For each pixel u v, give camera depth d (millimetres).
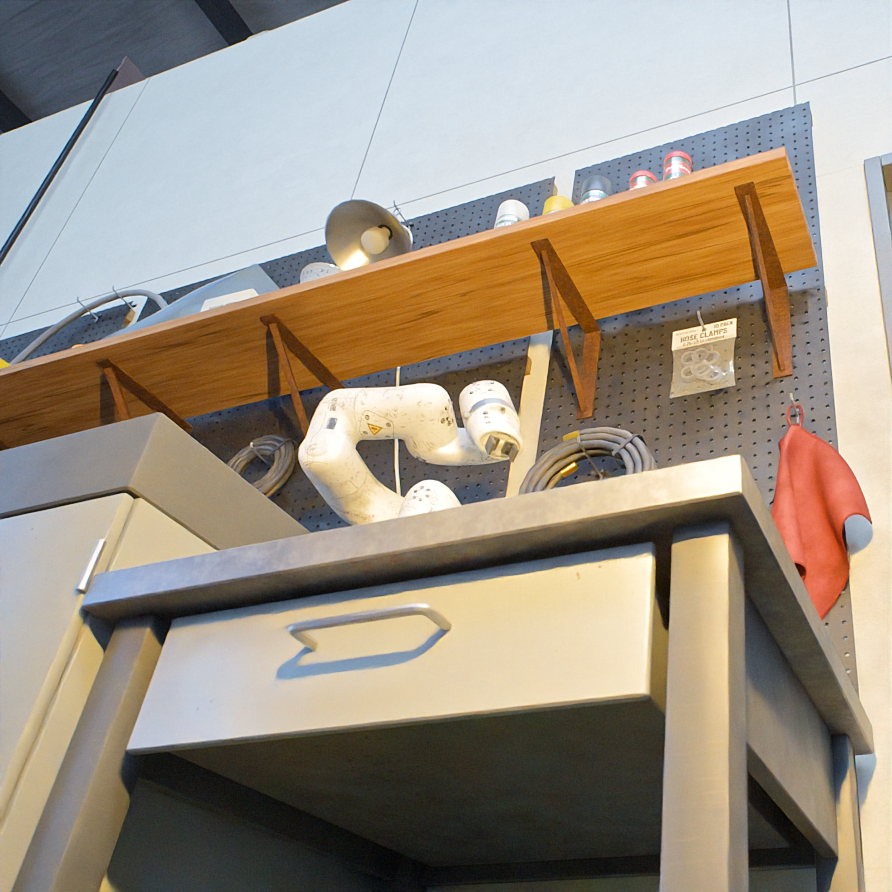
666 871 635
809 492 1486
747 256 1710
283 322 1891
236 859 1098
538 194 2221
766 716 872
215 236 2712
